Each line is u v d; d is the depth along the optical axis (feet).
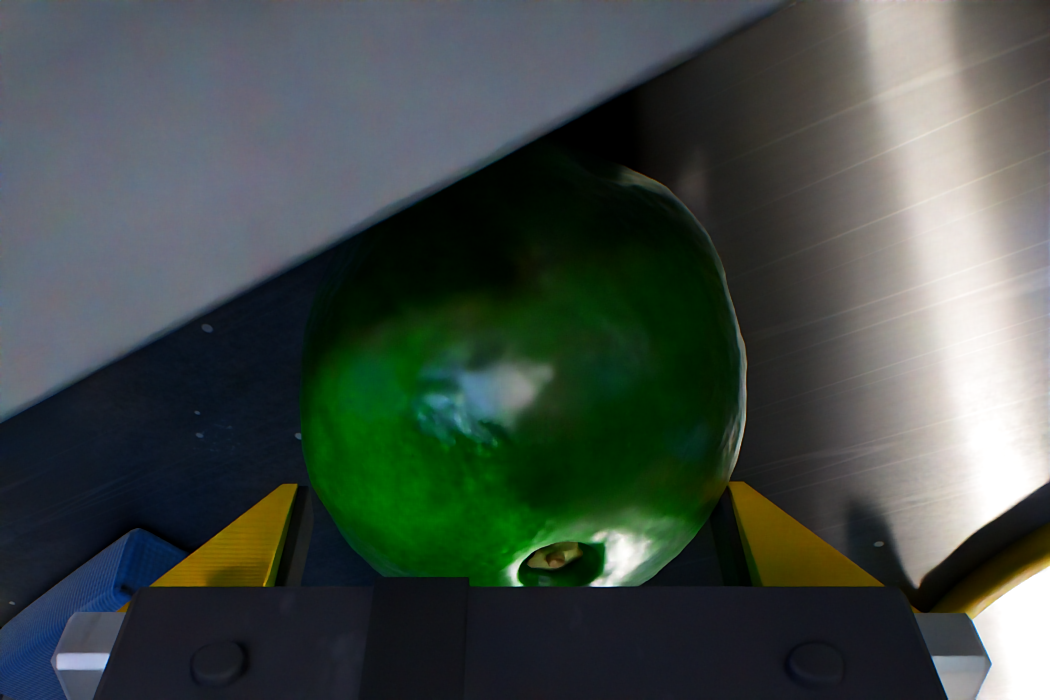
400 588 0.405
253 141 0.263
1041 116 0.532
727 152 0.570
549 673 0.373
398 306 0.475
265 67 0.245
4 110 0.263
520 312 0.458
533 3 0.225
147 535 0.976
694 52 0.232
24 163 0.276
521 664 0.376
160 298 0.315
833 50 0.514
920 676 0.366
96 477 0.917
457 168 0.264
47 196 0.285
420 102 0.248
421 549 0.523
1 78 0.255
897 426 0.748
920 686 0.363
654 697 0.363
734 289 0.653
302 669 0.378
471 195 0.480
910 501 0.823
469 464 0.479
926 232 0.601
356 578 1.025
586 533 0.507
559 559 0.529
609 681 0.369
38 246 0.302
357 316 0.491
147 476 0.907
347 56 0.240
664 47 0.230
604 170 0.516
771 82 0.532
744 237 0.618
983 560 0.883
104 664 0.480
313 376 0.521
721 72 0.530
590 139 0.572
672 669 0.372
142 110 0.258
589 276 0.464
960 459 0.772
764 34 0.511
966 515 0.831
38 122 0.265
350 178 0.270
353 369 0.492
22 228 0.297
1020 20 0.492
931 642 0.469
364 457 0.503
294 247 0.292
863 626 0.385
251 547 0.560
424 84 0.244
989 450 0.760
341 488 0.529
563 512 0.493
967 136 0.546
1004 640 0.995
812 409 0.742
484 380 0.463
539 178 0.480
